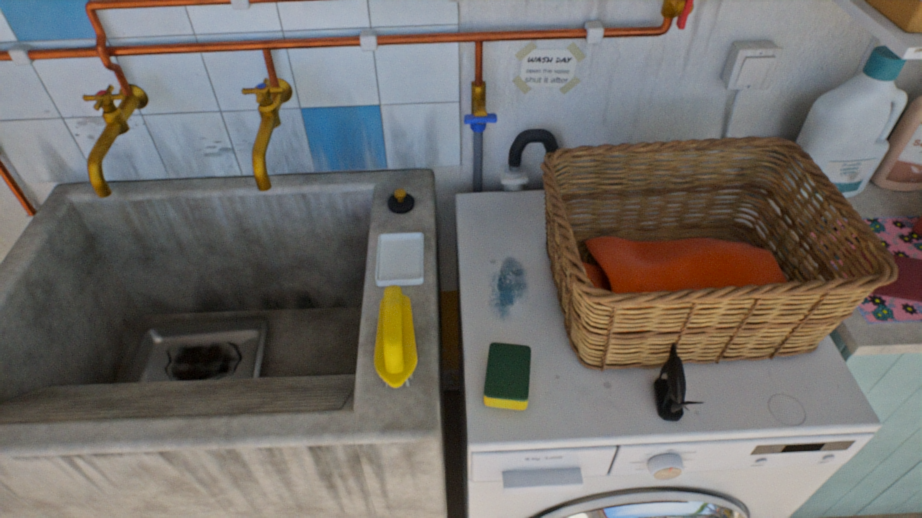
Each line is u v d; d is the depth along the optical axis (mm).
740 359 910
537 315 984
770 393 871
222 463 840
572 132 1183
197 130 1134
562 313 976
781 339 877
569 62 1070
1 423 830
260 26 994
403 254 1043
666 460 852
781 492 994
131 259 1309
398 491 928
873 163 1105
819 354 918
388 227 1099
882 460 1253
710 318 814
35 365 1063
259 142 950
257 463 843
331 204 1218
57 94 1068
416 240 1067
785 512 1062
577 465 876
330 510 974
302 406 882
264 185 961
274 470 861
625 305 761
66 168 1184
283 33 1007
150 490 896
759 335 865
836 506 1434
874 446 1203
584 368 909
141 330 1413
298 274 1364
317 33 1007
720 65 1088
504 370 872
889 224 1107
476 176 1213
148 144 1152
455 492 1623
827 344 930
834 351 921
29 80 1046
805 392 871
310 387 997
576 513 966
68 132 1125
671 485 954
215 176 1226
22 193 1207
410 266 1022
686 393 874
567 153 983
